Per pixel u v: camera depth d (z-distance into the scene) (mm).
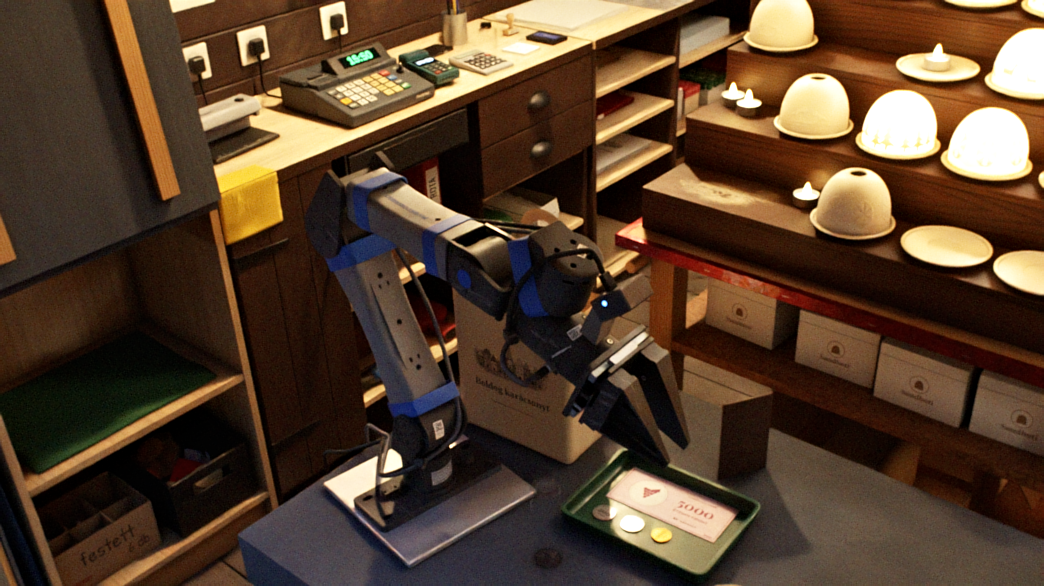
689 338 1760
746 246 1578
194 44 2596
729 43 3713
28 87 1855
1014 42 1468
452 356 3319
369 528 1326
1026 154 1428
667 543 1285
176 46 2049
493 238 1097
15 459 2049
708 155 1700
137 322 2643
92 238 2004
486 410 1480
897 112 1482
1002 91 1475
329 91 2585
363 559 1287
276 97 2755
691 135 1705
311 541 1317
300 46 2842
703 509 1333
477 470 1394
